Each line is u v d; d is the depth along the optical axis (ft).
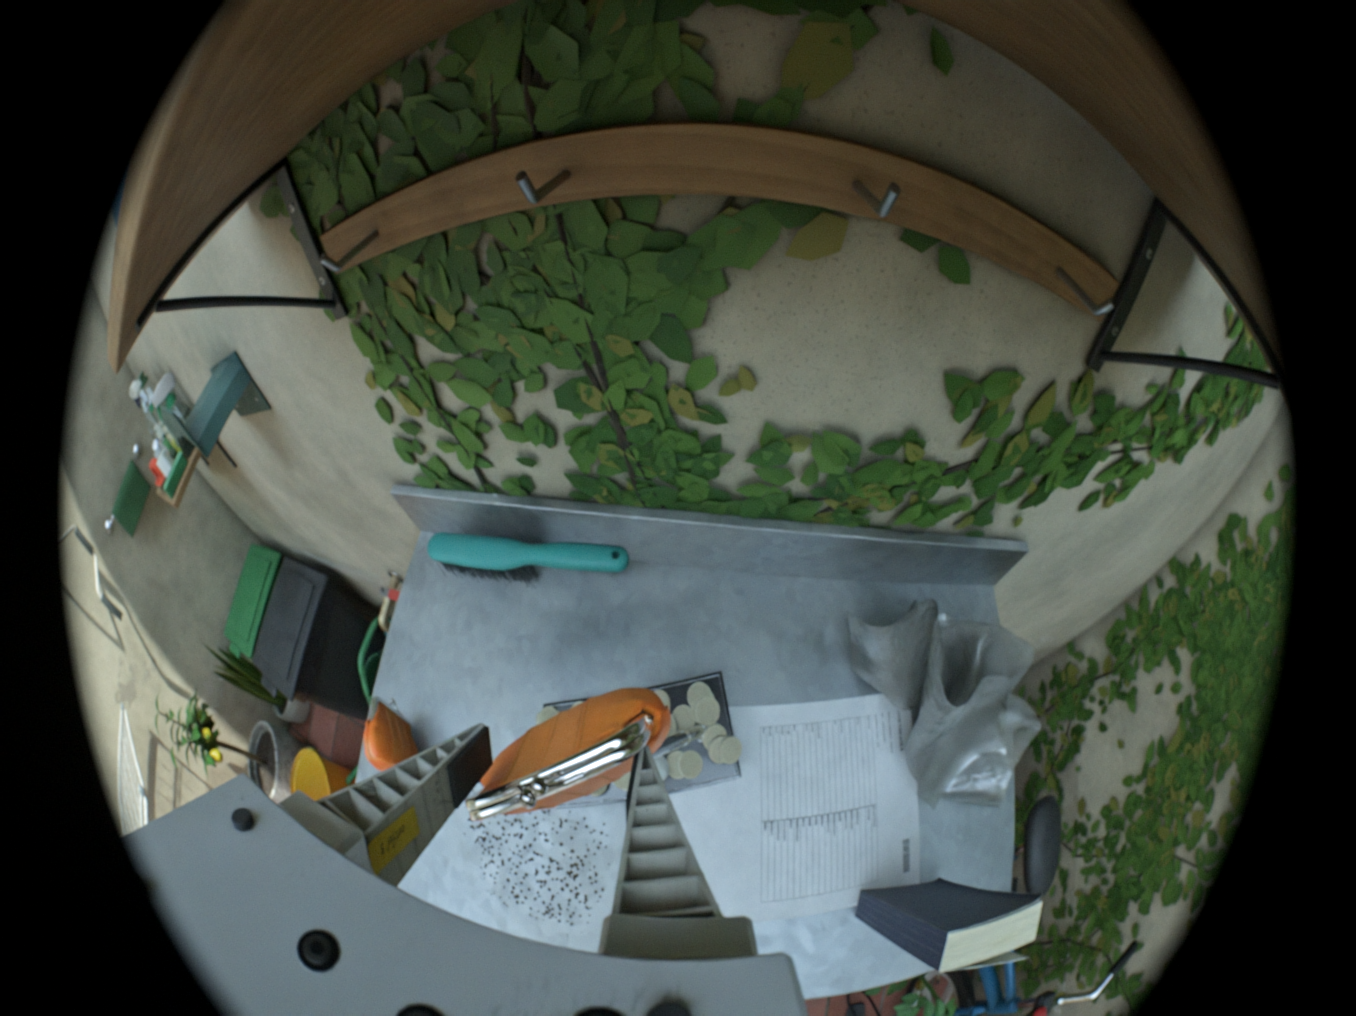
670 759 1.173
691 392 1.007
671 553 1.532
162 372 0.863
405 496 1.492
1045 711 2.383
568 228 0.687
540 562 1.405
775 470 1.167
